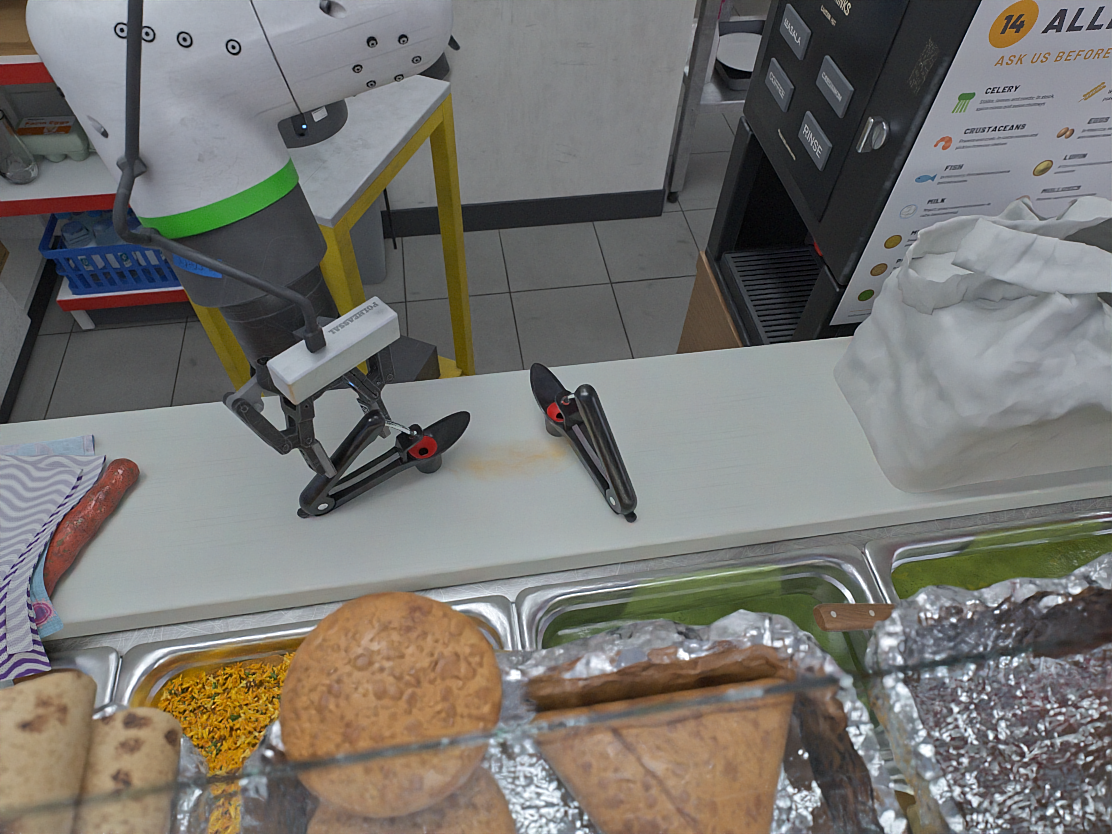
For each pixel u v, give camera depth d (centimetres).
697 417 72.6
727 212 112.2
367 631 26.7
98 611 59.2
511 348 198.4
